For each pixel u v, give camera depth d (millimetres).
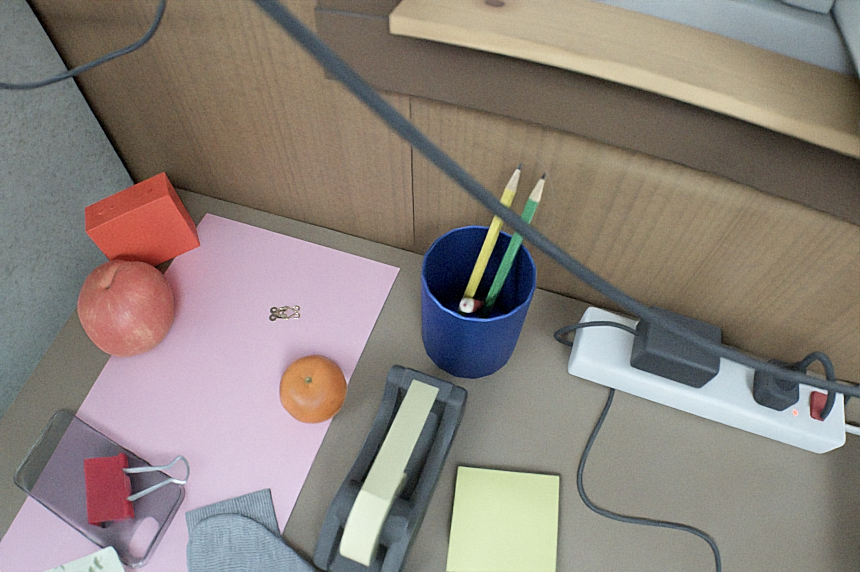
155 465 366
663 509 353
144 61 377
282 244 480
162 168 508
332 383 371
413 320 440
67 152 424
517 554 331
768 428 363
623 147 295
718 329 355
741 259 344
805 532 338
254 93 373
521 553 332
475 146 349
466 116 329
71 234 458
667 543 340
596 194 347
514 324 349
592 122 286
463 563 329
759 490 357
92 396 394
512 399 402
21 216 394
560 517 353
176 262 469
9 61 339
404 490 343
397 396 360
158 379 405
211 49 346
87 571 317
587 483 366
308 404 362
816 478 360
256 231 489
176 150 472
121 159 521
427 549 342
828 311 350
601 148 313
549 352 424
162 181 422
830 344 379
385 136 369
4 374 414
